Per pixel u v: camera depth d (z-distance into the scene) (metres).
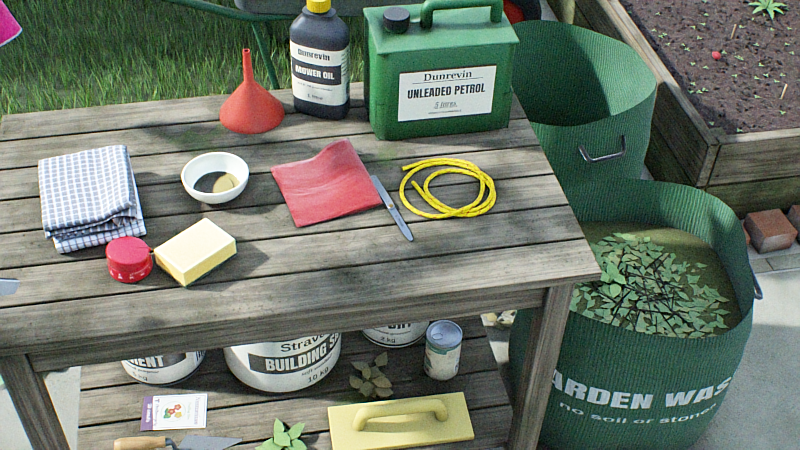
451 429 1.859
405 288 1.427
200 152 1.648
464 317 2.093
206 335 1.412
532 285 1.453
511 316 2.398
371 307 1.414
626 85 2.554
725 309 1.995
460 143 1.689
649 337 1.771
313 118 1.730
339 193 1.557
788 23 3.014
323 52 1.629
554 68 2.690
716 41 2.911
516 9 3.057
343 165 1.591
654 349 1.799
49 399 1.474
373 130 1.692
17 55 3.123
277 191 1.579
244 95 1.679
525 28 2.579
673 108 2.631
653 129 2.774
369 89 1.679
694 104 2.662
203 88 3.074
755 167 2.552
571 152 2.289
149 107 1.739
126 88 3.062
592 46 2.605
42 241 1.476
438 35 1.598
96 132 1.687
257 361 1.847
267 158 1.642
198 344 1.422
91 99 3.001
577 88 2.724
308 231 1.511
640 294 2.015
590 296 2.007
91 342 1.347
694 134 2.527
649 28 2.963
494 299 1.486
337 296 1.411
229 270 1.442
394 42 1.577
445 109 1.660
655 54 2.769
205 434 1.849
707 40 2.917
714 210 2.060
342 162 1.595
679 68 2.798
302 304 1.397
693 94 2.703
